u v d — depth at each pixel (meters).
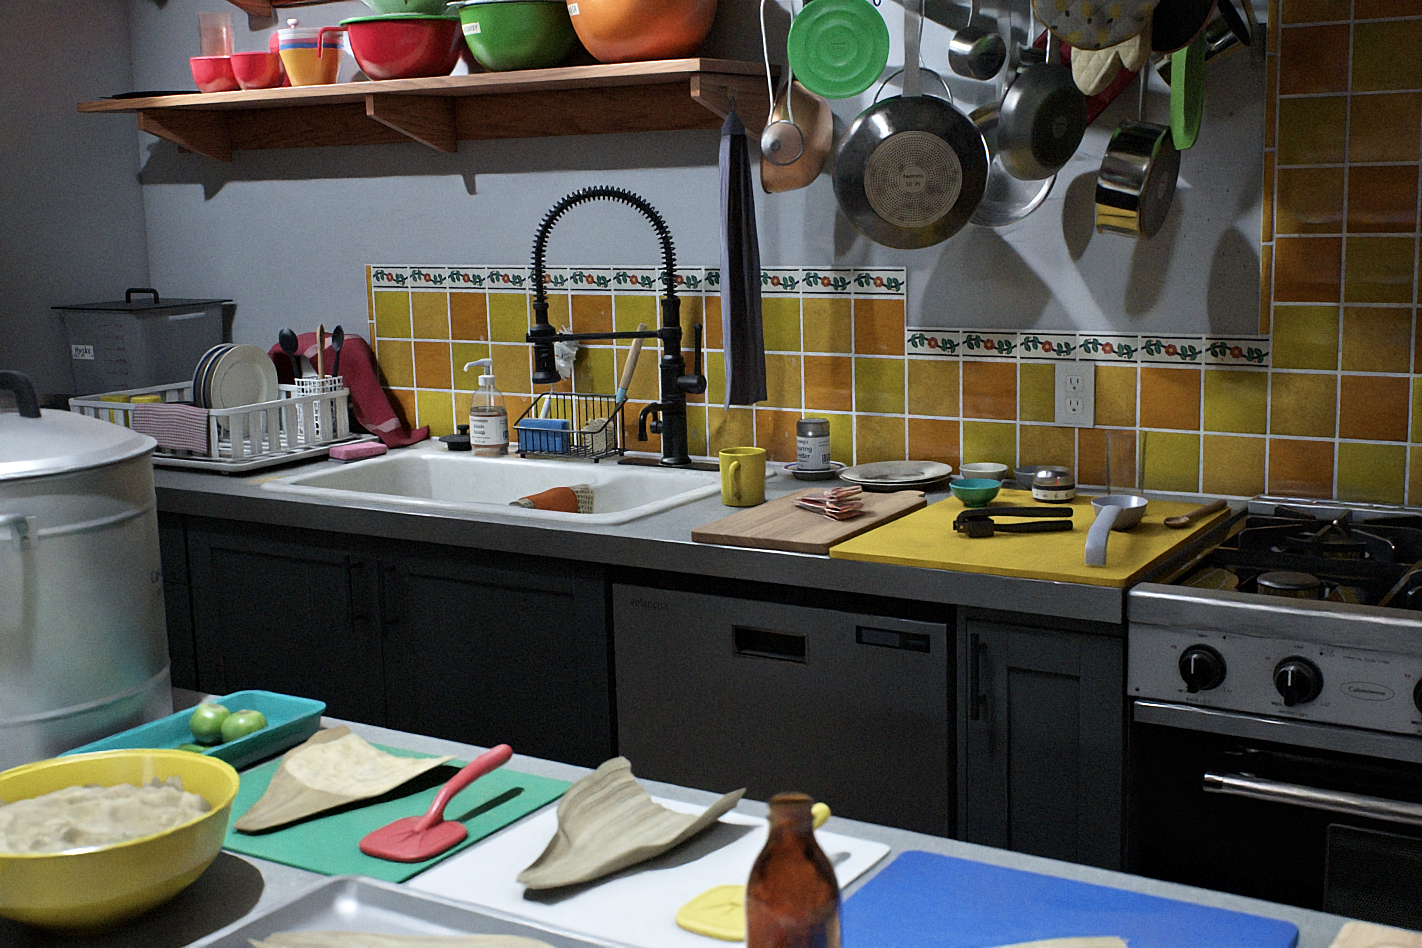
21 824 1.318
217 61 3.677
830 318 3.251
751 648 2.711
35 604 1.578
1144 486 2.975
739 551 2.620
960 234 3.094
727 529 2.668
